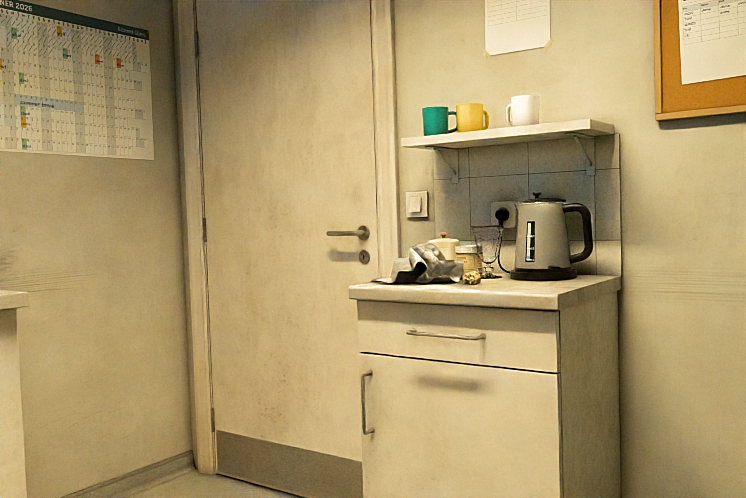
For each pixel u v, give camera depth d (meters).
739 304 1.837
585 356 1.792
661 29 1.893
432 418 1.851
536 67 2.121
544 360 1.662
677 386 1.937
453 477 1.824
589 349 1.816
